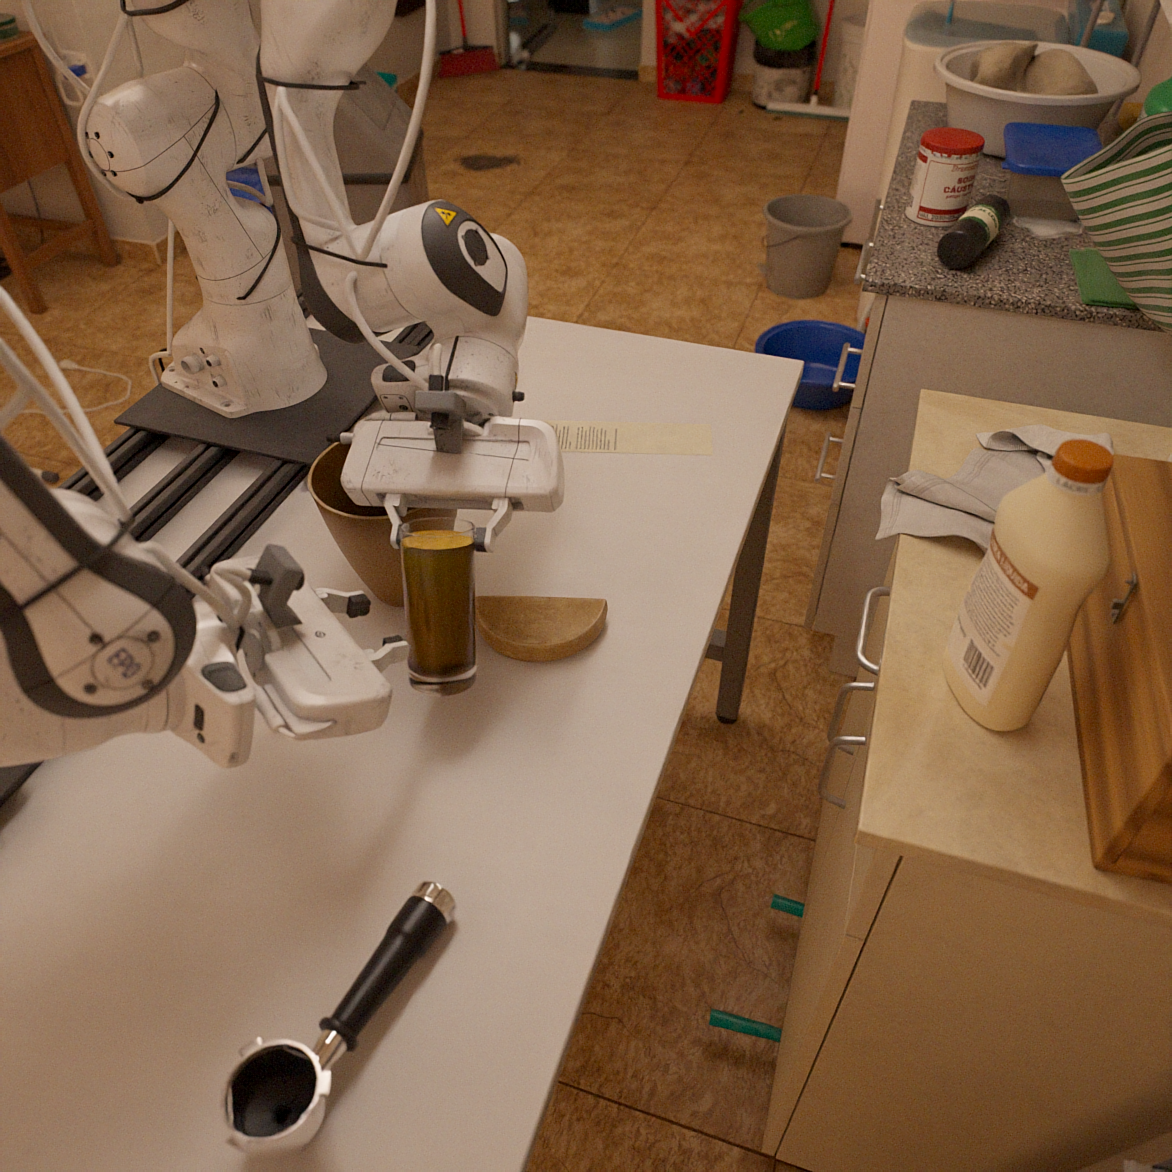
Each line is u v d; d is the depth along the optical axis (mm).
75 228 3254
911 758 751
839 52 4419
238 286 1130
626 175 4025
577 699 923
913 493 973
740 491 1157
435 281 811
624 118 4551
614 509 1134
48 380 2880
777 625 2100
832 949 906
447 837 814
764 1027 1402
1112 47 2292
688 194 3869
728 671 1796
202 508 1144
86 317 3166
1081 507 637
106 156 973
